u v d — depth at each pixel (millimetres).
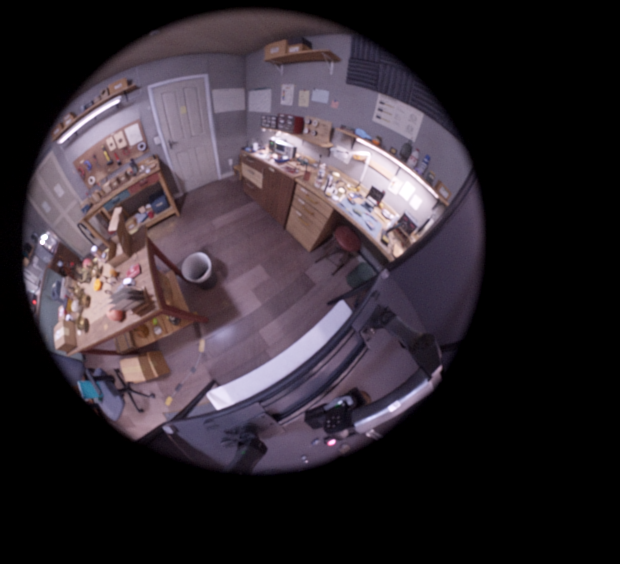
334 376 305
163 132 1348
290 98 1074
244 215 1961
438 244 238
